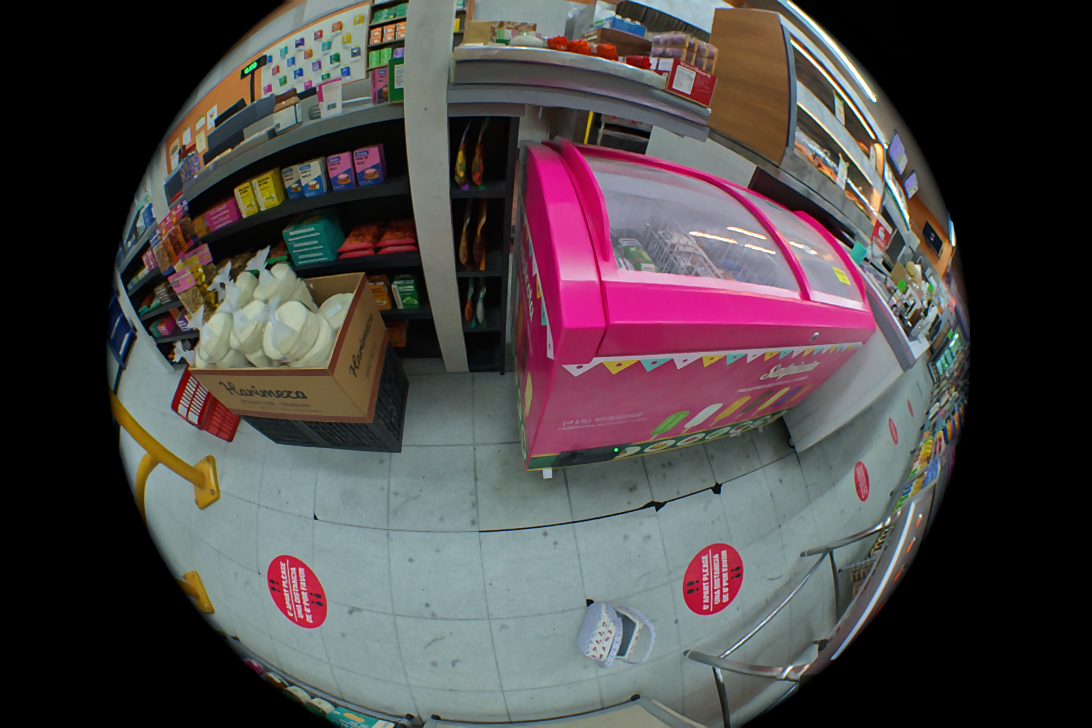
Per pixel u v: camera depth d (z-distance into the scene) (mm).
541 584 705
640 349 376
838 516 780
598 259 369
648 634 585
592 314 331
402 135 635
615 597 683
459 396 1087
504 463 949
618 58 420
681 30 1478
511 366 1200
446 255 720
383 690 328
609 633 480
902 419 1216
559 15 1552
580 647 511
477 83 364
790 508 856
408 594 621
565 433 604
